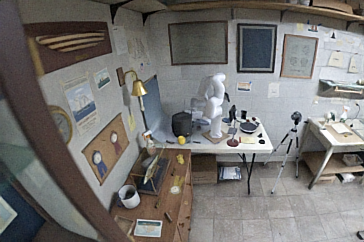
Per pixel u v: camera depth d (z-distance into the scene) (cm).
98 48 78.7
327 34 126.8
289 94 170.5
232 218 156.7
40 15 42.6
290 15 127.2
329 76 149.2
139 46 133.1
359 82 132.4
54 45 49.1
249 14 135.2
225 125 179.1
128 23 110.3
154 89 169.5
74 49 60.2
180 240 103.4
